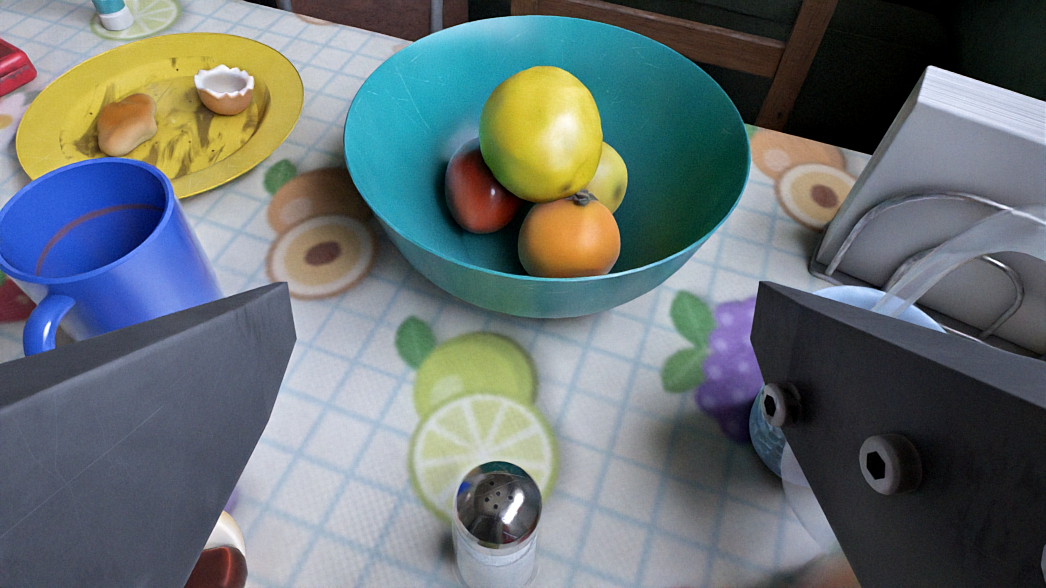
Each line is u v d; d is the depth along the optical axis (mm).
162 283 306
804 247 424
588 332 379
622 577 298
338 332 375
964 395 57
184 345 72
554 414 347
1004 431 53
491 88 437
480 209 385
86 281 278
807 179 463
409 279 400
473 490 233
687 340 377
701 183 384
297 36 557
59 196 322
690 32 805
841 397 75
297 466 326
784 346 87
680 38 814
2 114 486
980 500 56
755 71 809
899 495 66
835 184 461
